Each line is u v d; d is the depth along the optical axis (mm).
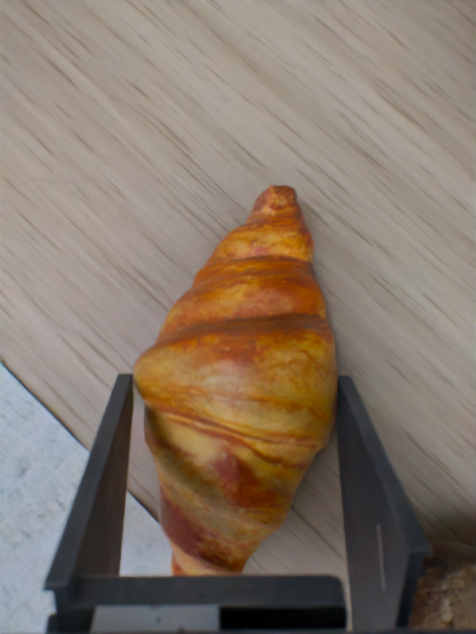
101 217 203
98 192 204
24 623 186
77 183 204
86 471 128
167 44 210
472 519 188
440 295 197
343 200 201
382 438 191
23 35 211
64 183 204
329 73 207
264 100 206
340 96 206
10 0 213
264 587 106
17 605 186
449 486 189
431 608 158
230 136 205
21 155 206
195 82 208
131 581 106
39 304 199
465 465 190
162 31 210
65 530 111
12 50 211
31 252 202
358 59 207
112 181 204
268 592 105
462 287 197
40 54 210
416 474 190
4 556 188
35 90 209
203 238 201
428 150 203
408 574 111
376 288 197
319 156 203
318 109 205
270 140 204
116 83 208
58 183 204
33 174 205
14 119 208
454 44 207
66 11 212
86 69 209
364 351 195
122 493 157
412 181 201
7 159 206
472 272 197
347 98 206
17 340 198
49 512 190
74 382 196
